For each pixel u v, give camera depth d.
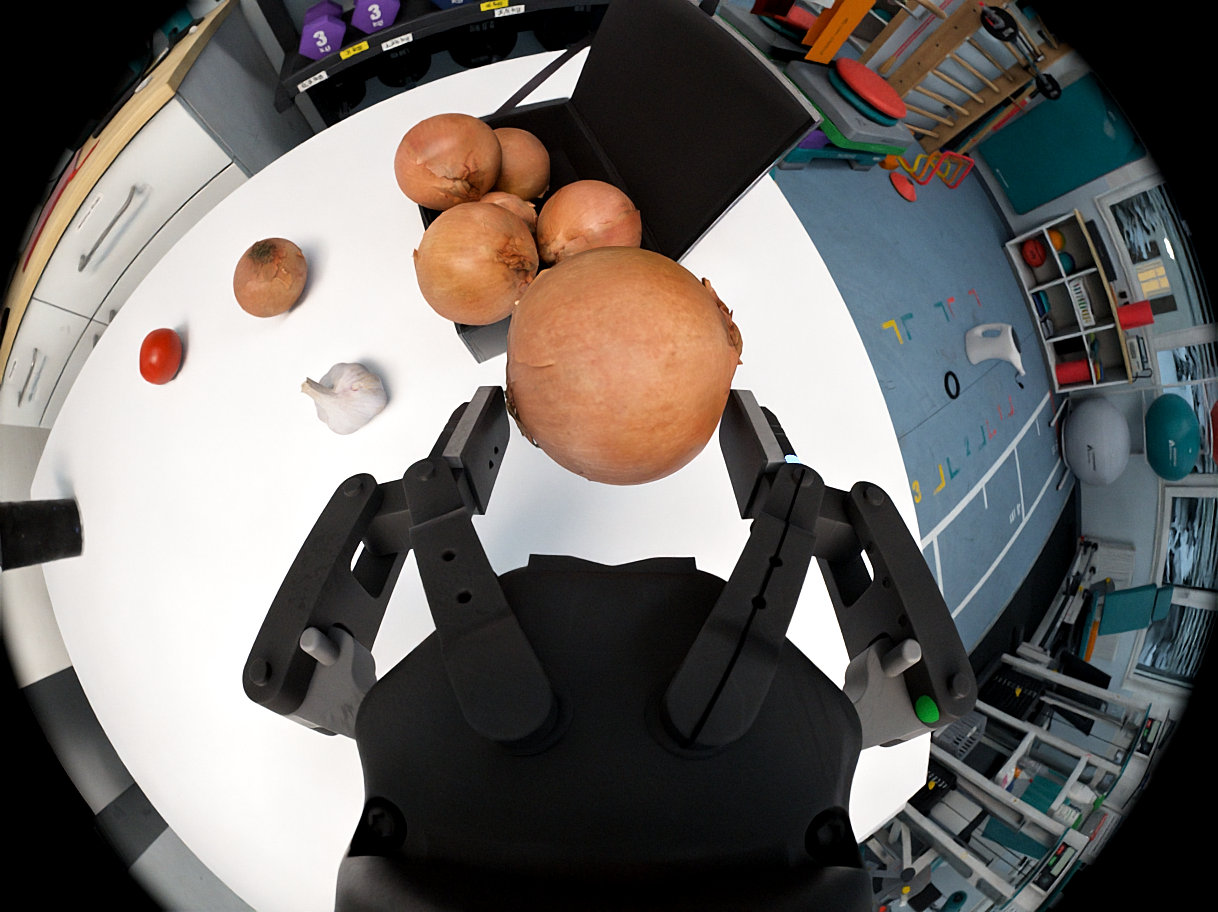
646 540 0.302
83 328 0.180
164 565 0.230
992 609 1.273
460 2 0.266
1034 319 1.368
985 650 1.276
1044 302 1.242
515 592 0.062
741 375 0.314
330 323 0.268
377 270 0.273
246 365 0.254
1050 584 1.429
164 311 0.228
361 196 0.269
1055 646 1.131
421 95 0.274
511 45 0.511
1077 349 1.166
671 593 0.062
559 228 0.207
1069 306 1.154
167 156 0.137
